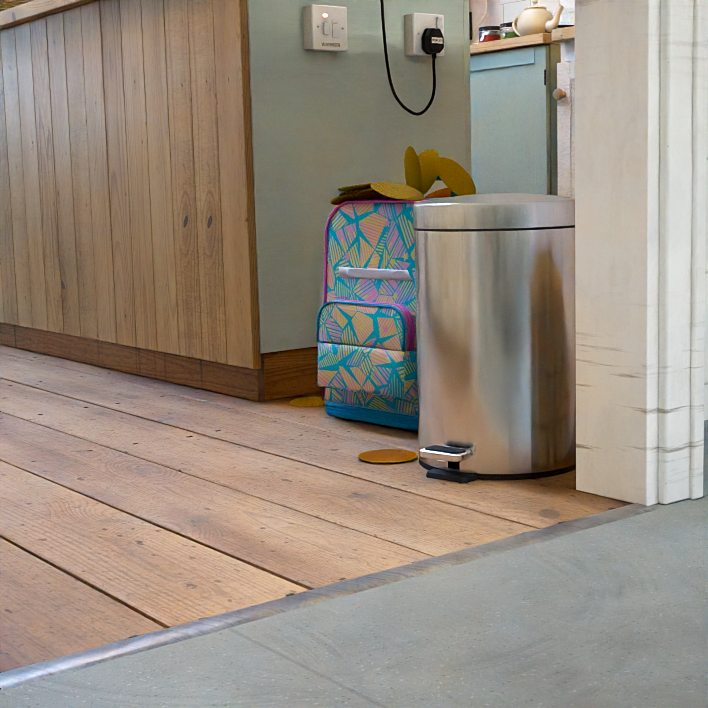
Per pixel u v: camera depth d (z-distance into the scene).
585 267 1.661
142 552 1.479
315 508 1.662
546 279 1.760
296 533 1.541
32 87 3.165
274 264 2.469
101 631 1.216
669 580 1.322
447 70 2.699
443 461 1.823
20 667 1.128
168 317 2.716
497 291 1.750
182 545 1.506
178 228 2.642
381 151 2.608
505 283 1.748
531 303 1.756
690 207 1.598
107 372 2.964
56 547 1.511
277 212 2.463
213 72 2.467
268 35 2.414
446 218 1.765
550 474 1.799
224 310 2.526
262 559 1.438
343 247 2.221
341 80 2.529
